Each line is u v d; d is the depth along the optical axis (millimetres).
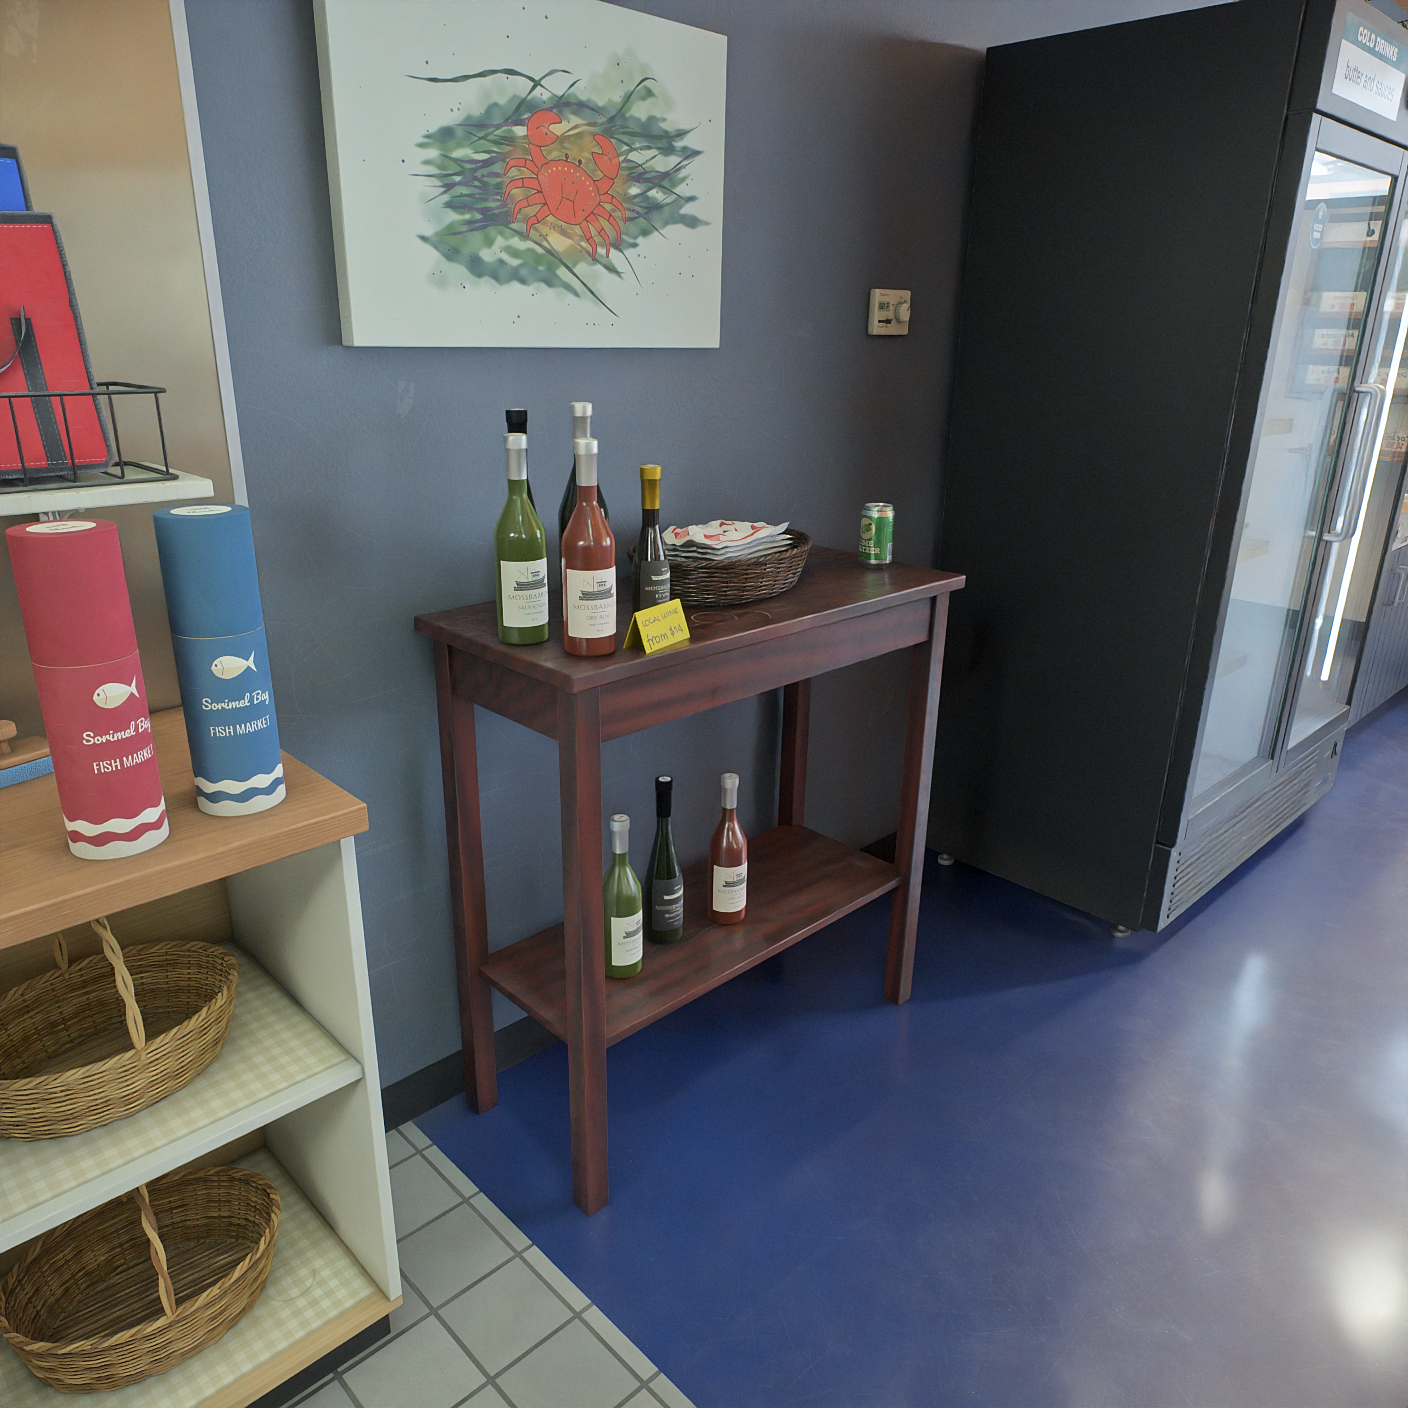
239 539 1108
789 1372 1542
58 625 1001
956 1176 1903
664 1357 1562
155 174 1330
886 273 2344
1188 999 2417
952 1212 1826
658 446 2016
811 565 2134
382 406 1616
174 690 1508
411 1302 1642
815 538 2407
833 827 2756
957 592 2712
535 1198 1841
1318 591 2707
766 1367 1549
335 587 1638
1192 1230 1797
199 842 1125
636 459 1987
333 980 1380
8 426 1162
